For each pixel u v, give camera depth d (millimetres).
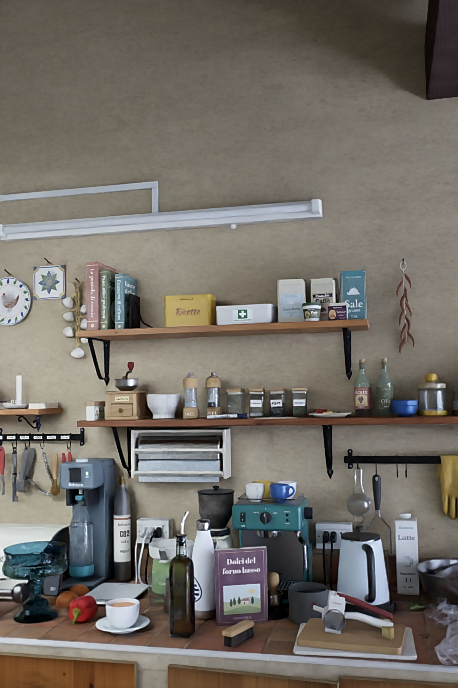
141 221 2579
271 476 2489
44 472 2682
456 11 1881
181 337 2582
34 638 1919
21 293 2744
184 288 2607
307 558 2267
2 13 2857
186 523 2545
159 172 2660
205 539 2068
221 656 1785
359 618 1836
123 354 2643
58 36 2794
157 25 2701
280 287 2397
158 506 2573
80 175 2731
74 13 2784
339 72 2531
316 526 2392
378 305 2444
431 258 2416
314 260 2506
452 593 2060
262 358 2524
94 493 2454
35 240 2756
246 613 2004
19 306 2744
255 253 2556
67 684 1854
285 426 2489
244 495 2506
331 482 2441
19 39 2832
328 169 2516
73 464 2413
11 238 2728
